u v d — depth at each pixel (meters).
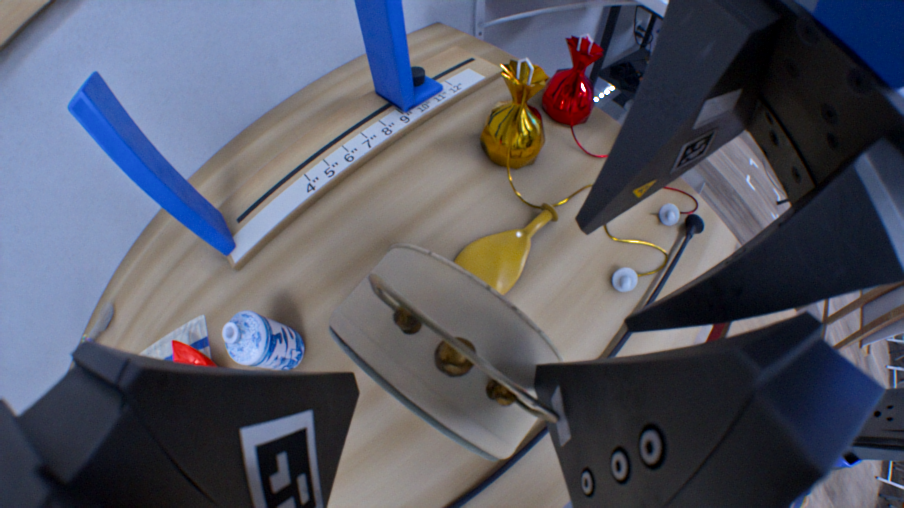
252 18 0.245
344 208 0.297
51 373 0.159
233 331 0.175
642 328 0.084
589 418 0.058
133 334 0.244
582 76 0.267
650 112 0.064
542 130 0.283
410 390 0.094
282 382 0.056
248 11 0.232
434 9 0.423
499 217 0.288
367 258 0.276
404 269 0.121
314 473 0.060
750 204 1.212
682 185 0.301
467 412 0.095
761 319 0.250
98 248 0.236
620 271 0.247
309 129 0.345
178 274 0.276
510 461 0.200
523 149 0.281
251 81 0.317
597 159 0.314
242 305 0.261
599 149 0.320
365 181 0.309
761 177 1.302
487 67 0.363
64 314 0.187
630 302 0.252
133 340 0.241
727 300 0.054
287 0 0.258
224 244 0.254
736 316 0.051
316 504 0.055
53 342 0.164
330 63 0.389
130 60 0.143
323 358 0.242
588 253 0.271
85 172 0.164
